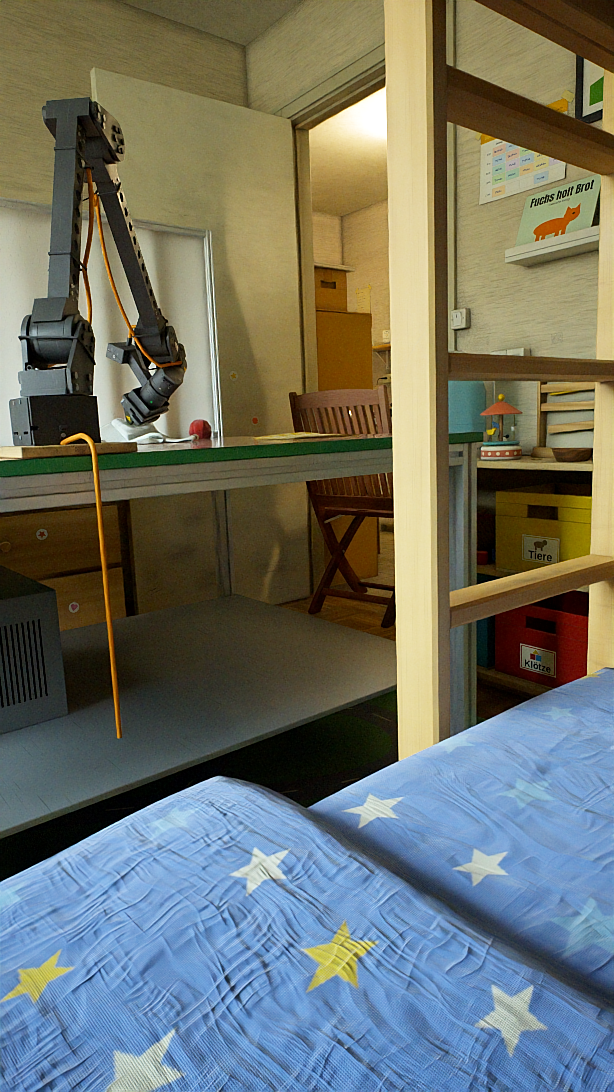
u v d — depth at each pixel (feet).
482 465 6.244
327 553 10.959
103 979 1.127
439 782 1.869
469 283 7.447
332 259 18.245
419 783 1.865
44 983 1.123
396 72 1.979
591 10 2.054
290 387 9.742
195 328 7.179
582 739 2.083
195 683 4.944
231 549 7.460
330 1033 1.017
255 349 9.344
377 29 7.974
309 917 1.254
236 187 8.919
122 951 1.185
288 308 9.580
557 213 6.430
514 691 6.500
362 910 1.268
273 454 3.709
